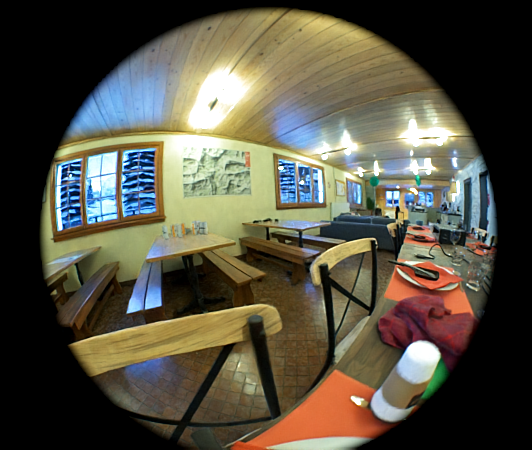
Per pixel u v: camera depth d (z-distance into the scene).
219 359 0.207
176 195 2.203
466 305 0.158
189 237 1.658
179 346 0.181
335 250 0.556
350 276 1.992
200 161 2.354
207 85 1.089
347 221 3.574
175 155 2.064
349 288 1.687
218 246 1.216
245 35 0.510
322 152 3.654
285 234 3.112
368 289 1.582
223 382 0.656
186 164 2.213
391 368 0.138
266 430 0.088
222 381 0.663
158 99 1.050
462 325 0.093
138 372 0.548
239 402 0.524
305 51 0.691
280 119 2.058
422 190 6.387
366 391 0.117
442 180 3.910
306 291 1.758
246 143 2.851
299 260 1.761
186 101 1.274
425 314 0.154
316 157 4.127
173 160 2.062
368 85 0.973
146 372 0.577
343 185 5.683
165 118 1.483
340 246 0.585
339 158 4.066
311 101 1.525
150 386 0.483
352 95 1.243
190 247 1.169
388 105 1.209
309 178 4.182
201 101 1.357
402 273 0.400
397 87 0.812
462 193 2.349
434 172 3.401
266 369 0.206
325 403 0.118
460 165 1.924
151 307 0.763
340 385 0.142
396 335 0.185
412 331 0.175
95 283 0.901
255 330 0.206
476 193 1.428
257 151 3.043
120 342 0.129
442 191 5.037
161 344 0.168
